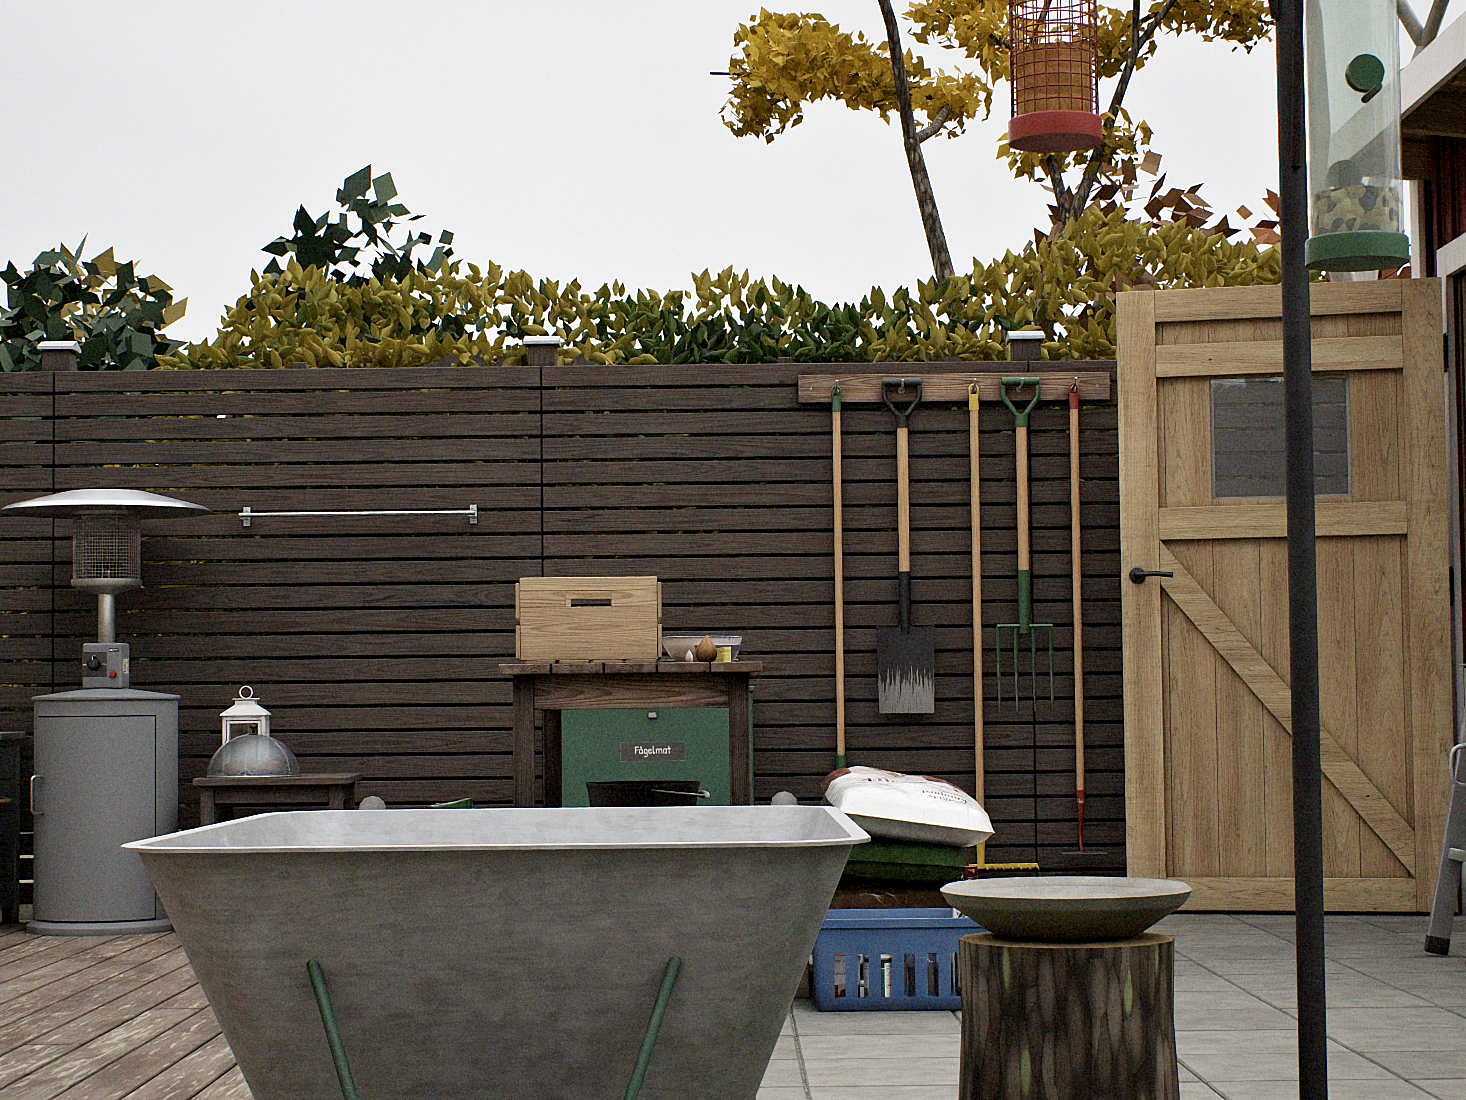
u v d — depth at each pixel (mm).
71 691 7935
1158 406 8203
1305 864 2016
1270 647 8083
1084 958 3200
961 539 8393
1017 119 1986
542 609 5744
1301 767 2021
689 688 5757
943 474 8404
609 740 8070
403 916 2213
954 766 8353
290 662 8366
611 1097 2265
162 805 7895
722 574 8384
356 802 8344
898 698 8314
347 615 8374
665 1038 2249
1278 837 8049
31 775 8343
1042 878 3487
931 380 8398
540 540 8389
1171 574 8088
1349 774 7987
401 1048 2250
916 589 8383
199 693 8359
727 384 8419
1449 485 8027
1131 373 8207
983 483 8402
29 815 8336
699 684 5758
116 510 7946
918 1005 5665
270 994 2234
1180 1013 5566
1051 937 3242
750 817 3007
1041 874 8336
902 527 8333
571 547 8388
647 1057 2195
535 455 8404
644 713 8074
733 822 3005
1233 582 8120
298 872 2200
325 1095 2263
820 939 5669
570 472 8401
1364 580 8026
